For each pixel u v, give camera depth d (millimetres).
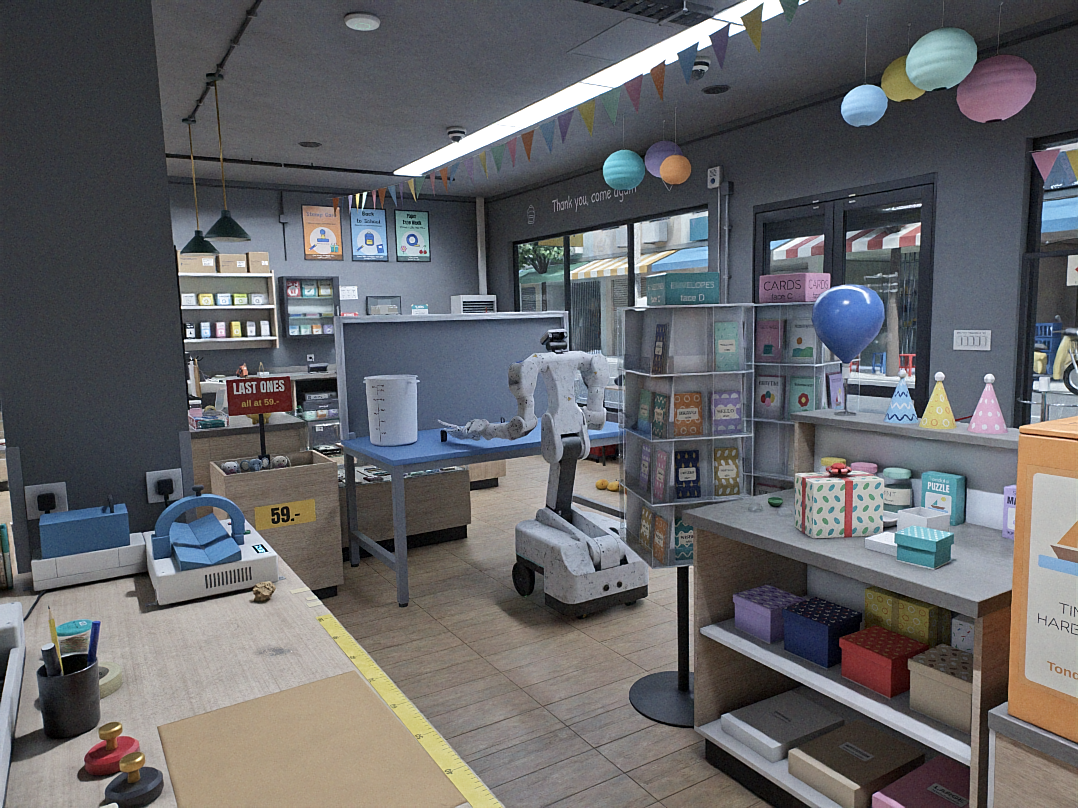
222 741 1082
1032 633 1569
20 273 1837
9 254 1824
